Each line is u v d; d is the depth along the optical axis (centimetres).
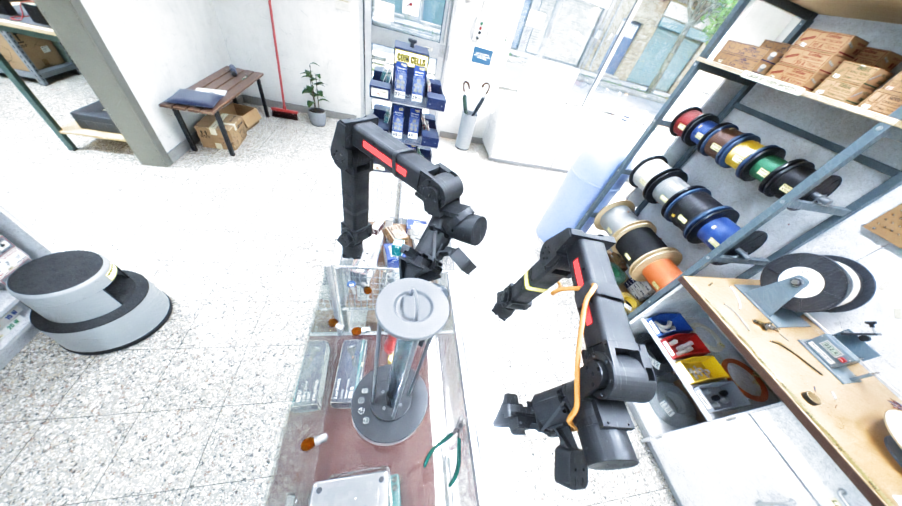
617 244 212.3
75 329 117.6
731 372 154.4
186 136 239.0
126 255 166.9
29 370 120.7
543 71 310.8
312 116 323.3
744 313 131.0
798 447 100.2
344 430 95.3
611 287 42.0
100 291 118.2
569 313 218.8
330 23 291.5
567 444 40.2
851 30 133.7
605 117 356.8
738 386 144.6
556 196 255.8
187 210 201.1
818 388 108.0
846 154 101.3
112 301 123.5
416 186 53.2
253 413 128.6
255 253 189.2
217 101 230.4
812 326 136.7
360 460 90.8
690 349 153.4
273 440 123.6
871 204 125.1
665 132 382.1
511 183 349.9
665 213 176.5
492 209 297.5
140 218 187.1
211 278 169.4
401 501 86.2
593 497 137.0
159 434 116.3
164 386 127.8
